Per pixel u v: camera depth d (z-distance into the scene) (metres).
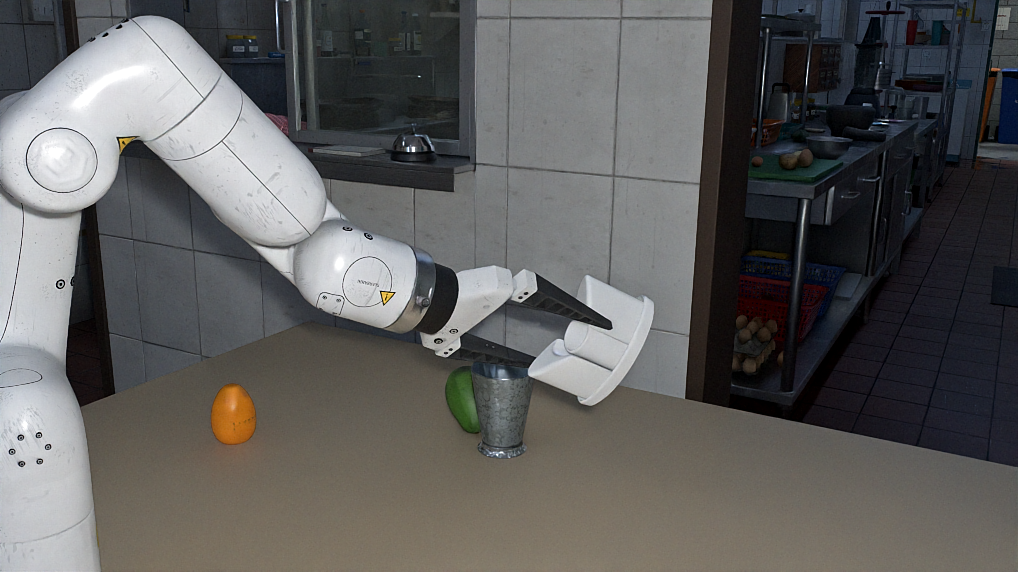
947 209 7.107
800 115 4.050
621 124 1.484
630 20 1.439
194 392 1.370
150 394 1.360
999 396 3.312
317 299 0.736
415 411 1.313
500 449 1.170
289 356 1.531
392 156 1.653
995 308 4.426
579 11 1.477
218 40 4.464
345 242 0.732
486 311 0.819
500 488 1.091
